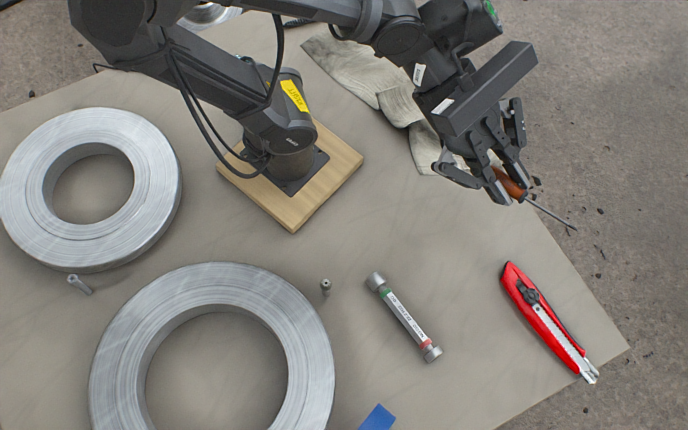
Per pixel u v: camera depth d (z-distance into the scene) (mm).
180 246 825
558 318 784
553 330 780
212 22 1507
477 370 770
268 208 828
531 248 830
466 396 759
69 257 784
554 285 812
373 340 782
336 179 845
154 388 758
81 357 770
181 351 774
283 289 766
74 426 740
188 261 817
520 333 788
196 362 770
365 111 904
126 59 544
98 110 863
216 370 766
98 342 777
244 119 679
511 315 796
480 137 731
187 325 786
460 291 807
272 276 772
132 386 720
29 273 809
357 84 919
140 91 912
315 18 575
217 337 781
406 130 894
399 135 891
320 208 847
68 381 759
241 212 844
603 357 778
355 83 920
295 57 937
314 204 831
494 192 752
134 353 733
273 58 936
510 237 835
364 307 798
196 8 1470
